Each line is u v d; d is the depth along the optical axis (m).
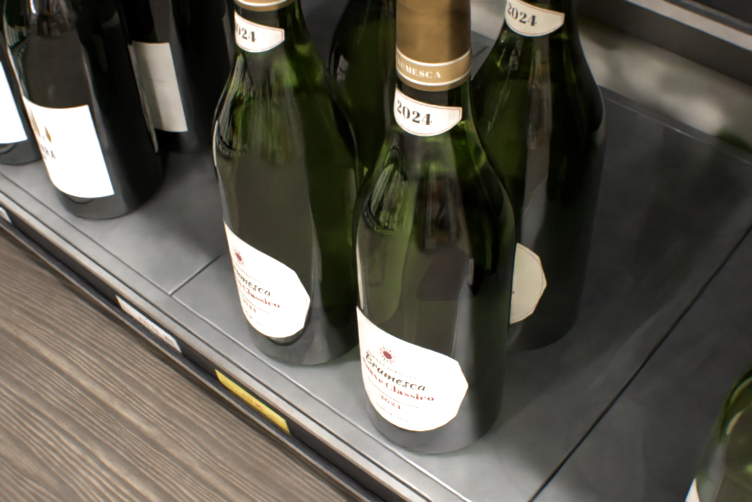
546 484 0.560
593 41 0.800
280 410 0.602
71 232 0.713
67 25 0.603
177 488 0.637
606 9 0.790
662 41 0.771
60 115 0.646
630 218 0.696
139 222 0.716
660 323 0.630
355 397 0.602
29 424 0.676
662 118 0.770
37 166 0.766
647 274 0.659
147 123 0.699
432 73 0.407
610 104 0.784
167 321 0.650
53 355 0.718
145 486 0.639
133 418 0.677
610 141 0.753
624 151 0.745
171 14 0.672
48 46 0.608
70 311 0.747
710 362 0.606
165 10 0.669
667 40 0.767
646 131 0.760
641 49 0.777
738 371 0.600
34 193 0.744
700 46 0.749
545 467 0.562
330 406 0.599
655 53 0.771
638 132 0.759
